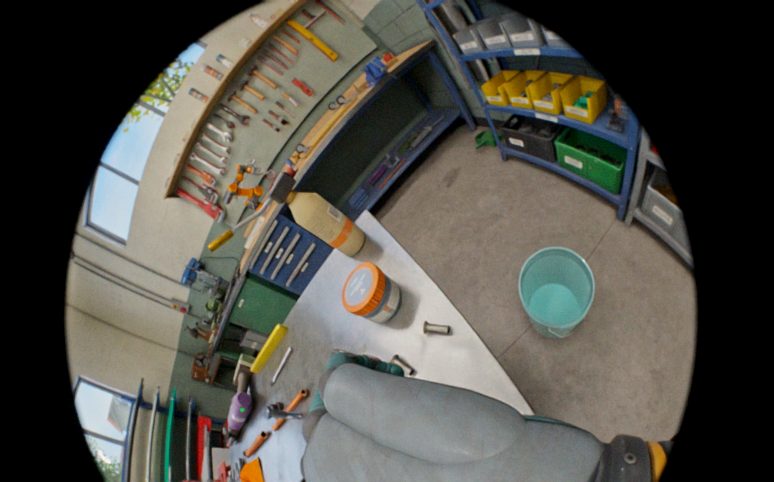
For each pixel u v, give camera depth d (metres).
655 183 0.362
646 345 0.457
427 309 0.291
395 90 1.525
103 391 1.102
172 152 1.052
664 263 0.415
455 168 1.517
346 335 0.390
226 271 2.109
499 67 0.733
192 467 1.597
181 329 2.220
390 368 0.121
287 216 1.520
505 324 0.972
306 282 1.937
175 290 1.884
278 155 1.605
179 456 1.548
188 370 2.359
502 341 0.959
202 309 2.229
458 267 1.256
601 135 0.406
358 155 1.914
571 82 0.385
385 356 0.315
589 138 0.617
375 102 1.569
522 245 1.005
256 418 0.579
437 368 0.255
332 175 1.963
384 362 0.124
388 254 0.381
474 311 1.108
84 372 0.897
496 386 0.201
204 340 2.515
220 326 1.863
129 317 1.653
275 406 0.473
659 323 0.420
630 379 0.484
